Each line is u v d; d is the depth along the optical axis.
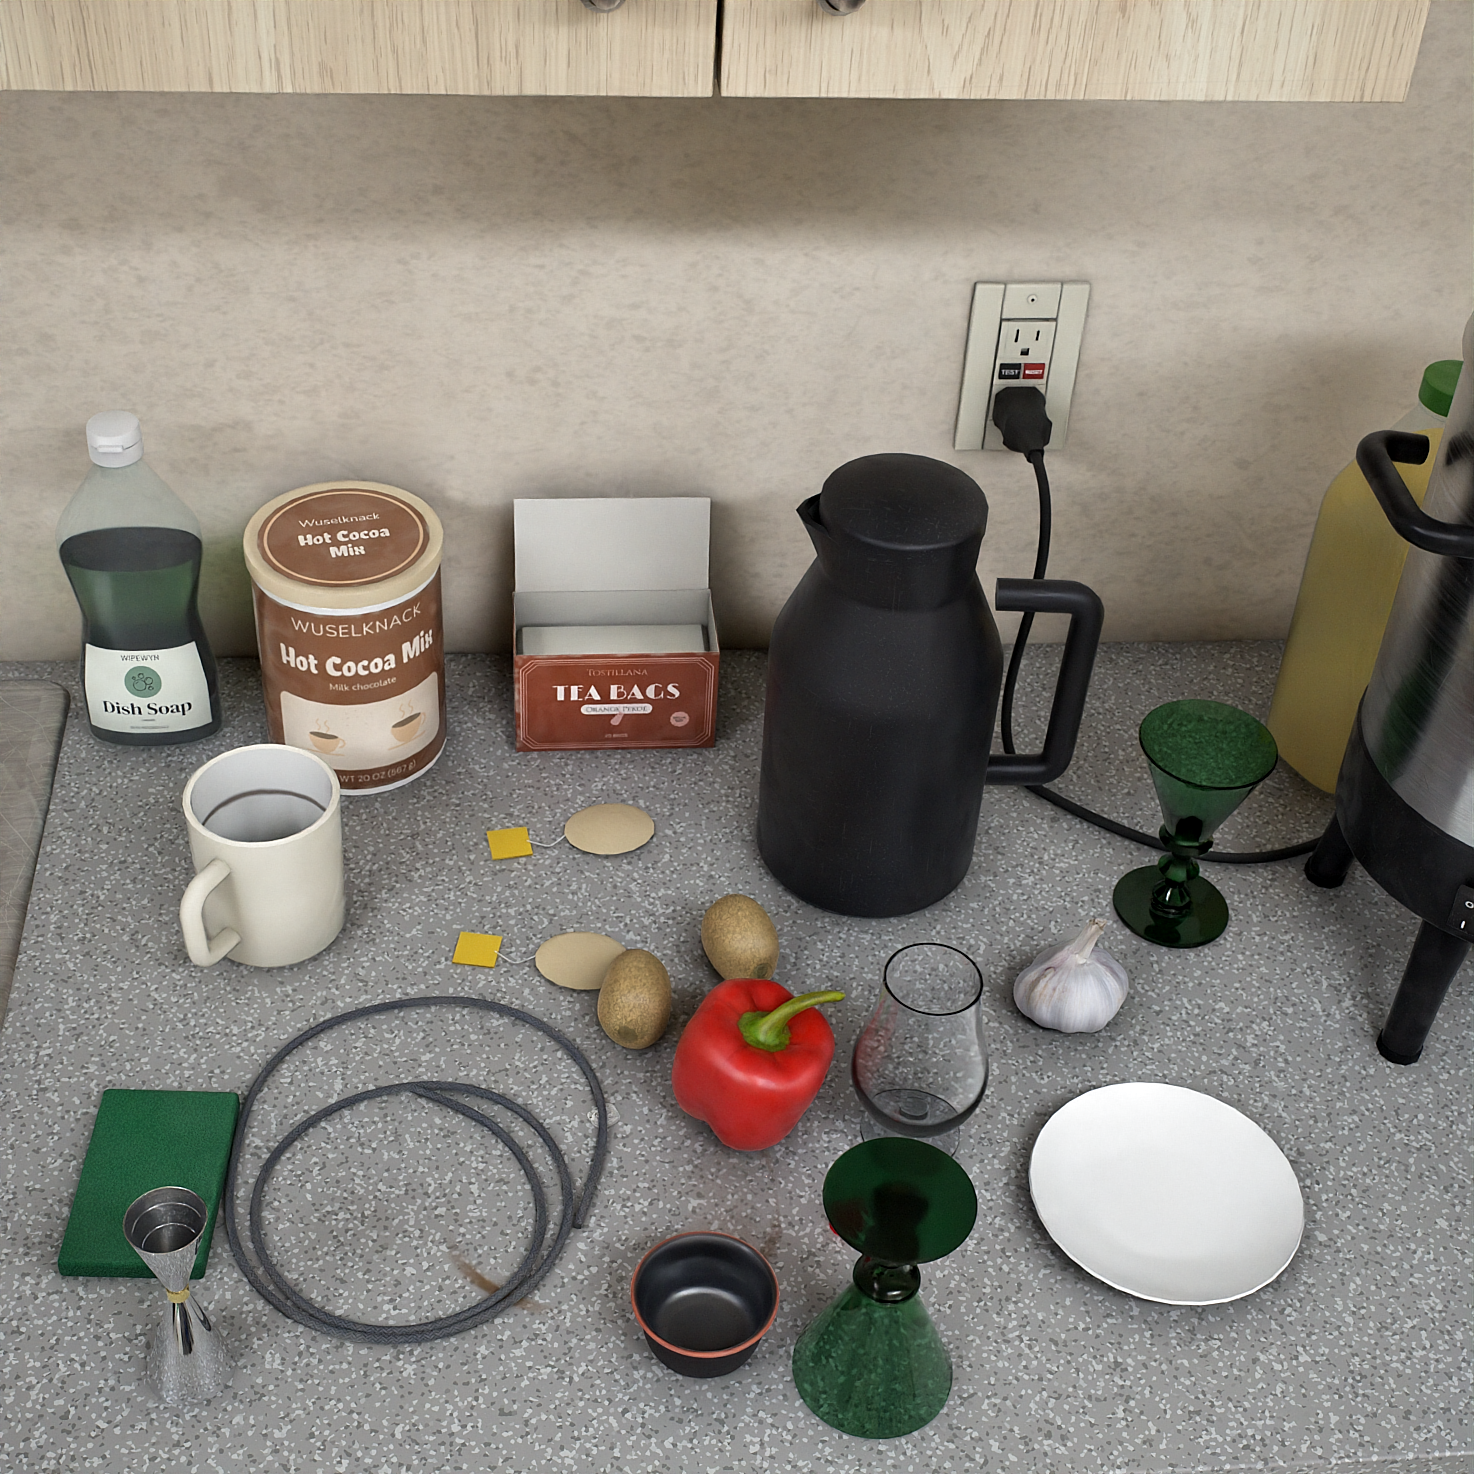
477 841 1.320
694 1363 1.023
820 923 1.282
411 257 1.274
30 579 1.389
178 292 1.275
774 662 1.224
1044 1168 1.135
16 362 1.293
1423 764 1.135
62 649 1.426
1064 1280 1.100
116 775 1.348
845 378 1.353
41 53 0.853
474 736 1.393
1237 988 1.259
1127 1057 1.215
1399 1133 1.184
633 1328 1.065
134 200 1.237
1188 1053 1.220
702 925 1.234
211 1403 1.023
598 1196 1.124
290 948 1.221
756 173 1.262
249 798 1.246
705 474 1.387
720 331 1.324
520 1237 1.103
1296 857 1.346
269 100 1.207
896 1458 1.019
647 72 0.881
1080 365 1.363
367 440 1.349
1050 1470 1.019
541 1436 1.018
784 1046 1.129
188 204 1.241
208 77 0.865
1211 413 1.394
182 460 1.345
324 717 1.305
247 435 1.339
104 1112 1.134
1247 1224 1.122
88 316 1.279
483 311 1.301
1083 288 1.323
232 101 1.206
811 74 0.888
